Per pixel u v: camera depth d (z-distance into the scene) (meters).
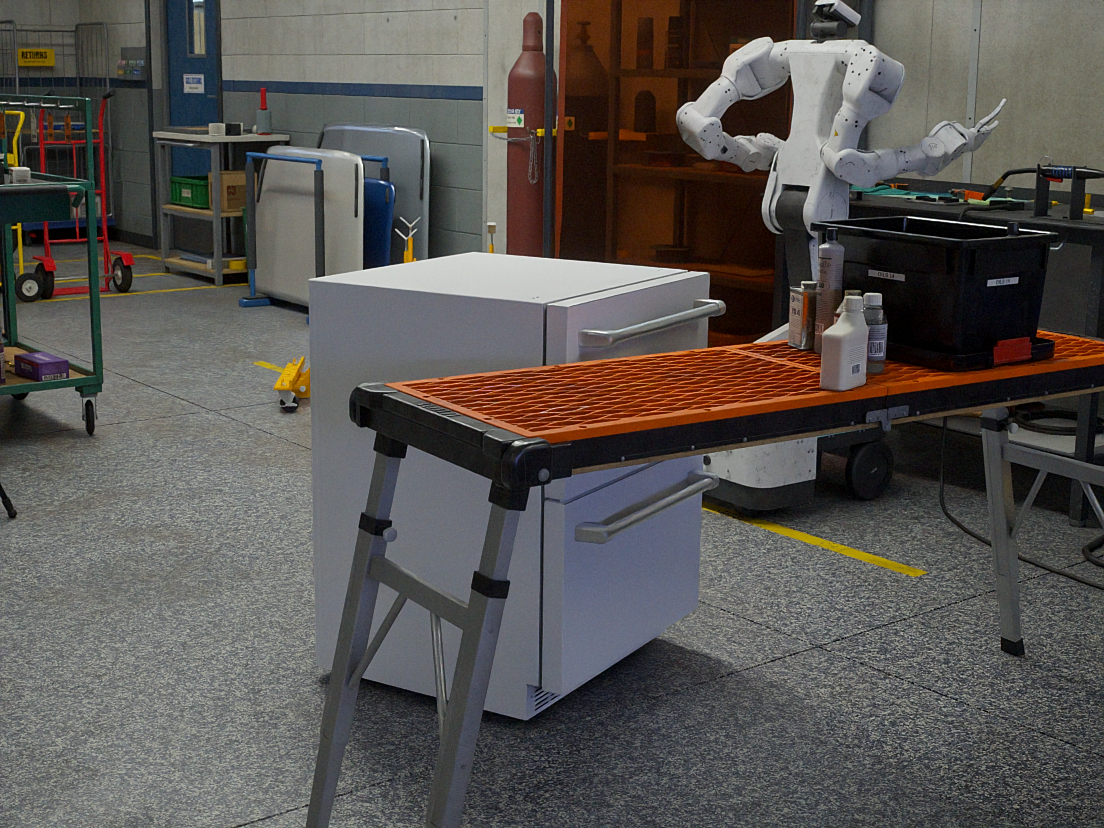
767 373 2.621
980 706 3.166
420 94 8.034
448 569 3.058
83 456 5.090
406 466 3.066
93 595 3.758
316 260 7.696
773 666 3.372
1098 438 4.626
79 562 4.005
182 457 5.096
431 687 3.133
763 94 4.741
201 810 2.678
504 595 2.190
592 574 3.017
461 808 2.219
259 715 3.078
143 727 3.011
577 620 2.988
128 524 4.344
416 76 8.043
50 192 4.986
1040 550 4.218
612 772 2.851
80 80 11.509
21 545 4.138
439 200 8.014
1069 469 3.137
